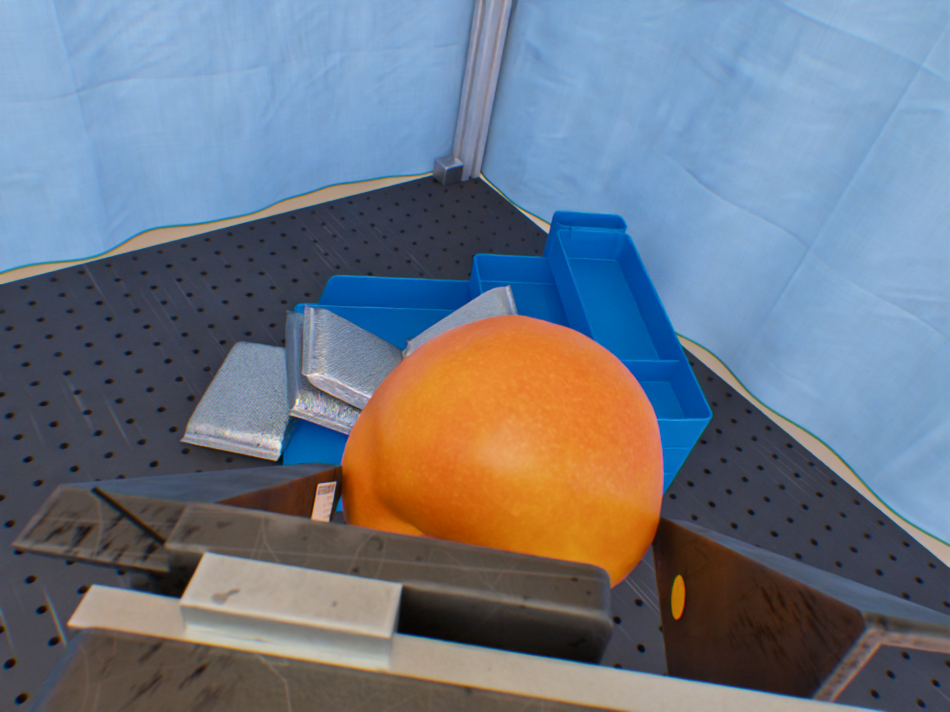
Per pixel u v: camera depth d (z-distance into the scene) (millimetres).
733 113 631
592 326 638
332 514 181
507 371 161
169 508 89
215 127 708
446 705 73
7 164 611
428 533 167
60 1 559
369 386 580
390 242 810
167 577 83
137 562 82
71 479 534
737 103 625
